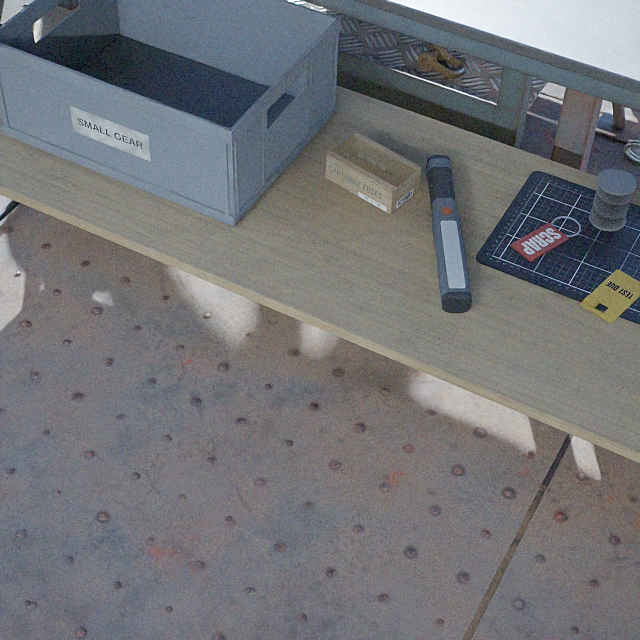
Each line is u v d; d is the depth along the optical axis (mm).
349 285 1646
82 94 1690
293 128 1772
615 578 1652
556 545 1684
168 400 1837
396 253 1691
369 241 1705
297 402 1841
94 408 1823
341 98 1922
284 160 1783
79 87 1683
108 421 1808
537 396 1525
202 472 1750
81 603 1604
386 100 2073
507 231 1723
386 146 1846
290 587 1629
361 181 1741
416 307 1622
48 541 1666
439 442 1798
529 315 1618
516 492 1742
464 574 1650
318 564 1654
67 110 1728
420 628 1594
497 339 1588
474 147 1850
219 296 1986
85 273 2012
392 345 1576
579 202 1769
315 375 1878
